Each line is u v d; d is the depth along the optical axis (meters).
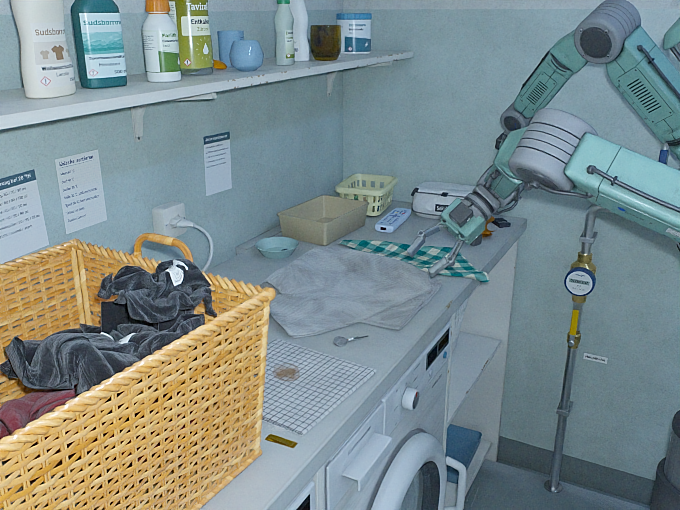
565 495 2.193
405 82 2.092
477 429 2.345
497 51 1.929
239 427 0.904
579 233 1.980
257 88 1.780
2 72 1.130
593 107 1.853
